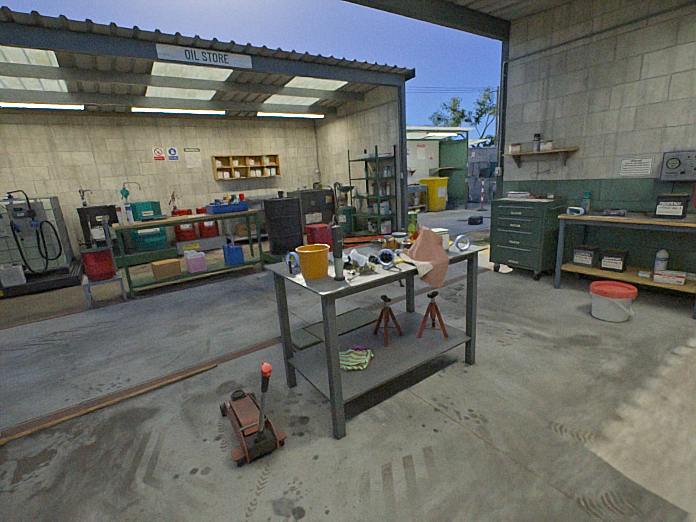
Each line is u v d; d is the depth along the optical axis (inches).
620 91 133.52
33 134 224.15
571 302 132.33
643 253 137.43
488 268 181.99
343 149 303.96
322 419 78.25
